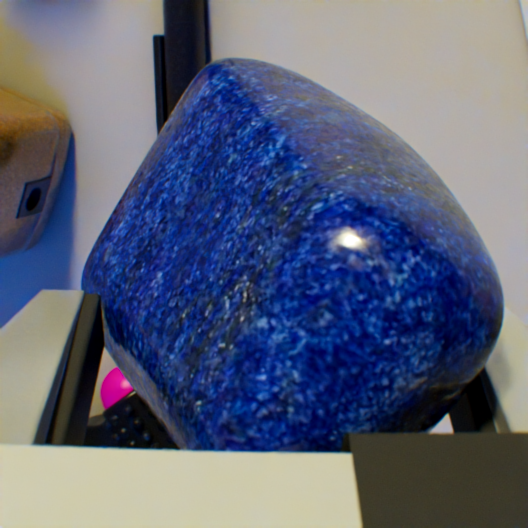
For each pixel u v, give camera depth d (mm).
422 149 203
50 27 228
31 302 103
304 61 208
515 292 202
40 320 99
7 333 96
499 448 51
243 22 210
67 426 86
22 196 217
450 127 199
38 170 219
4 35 233
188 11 205
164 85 215
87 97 228
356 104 206
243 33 211
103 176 231
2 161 204
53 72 230
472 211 202
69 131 228
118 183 230
